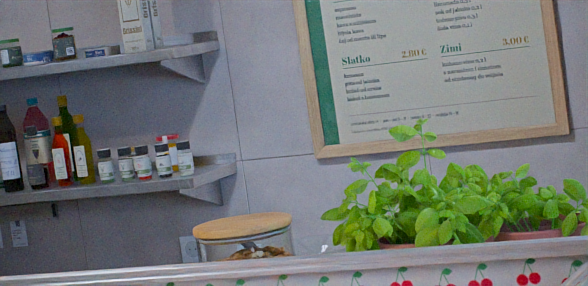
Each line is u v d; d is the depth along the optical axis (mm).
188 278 2387
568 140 4775
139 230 5364
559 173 4798
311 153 5092
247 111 5157
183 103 5240
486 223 2453
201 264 2391
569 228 2393
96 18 5320
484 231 2451
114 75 5323
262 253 2594
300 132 5097
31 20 5414
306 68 5031
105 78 5337
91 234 5436
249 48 5126
